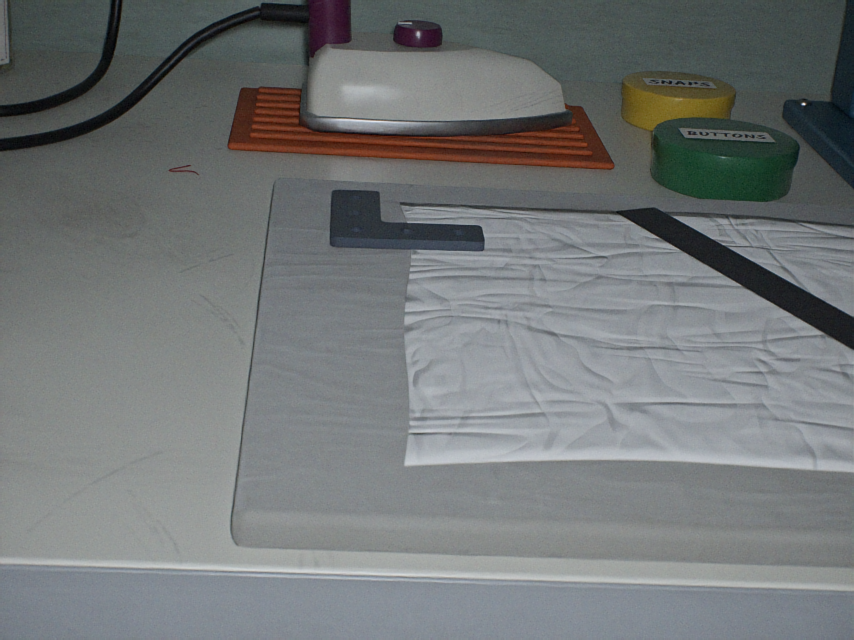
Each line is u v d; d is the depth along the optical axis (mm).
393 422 462
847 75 845
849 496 439
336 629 412
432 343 516
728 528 418
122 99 820
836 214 682
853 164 761
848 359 529
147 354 523
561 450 450
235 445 467
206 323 551
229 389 503
